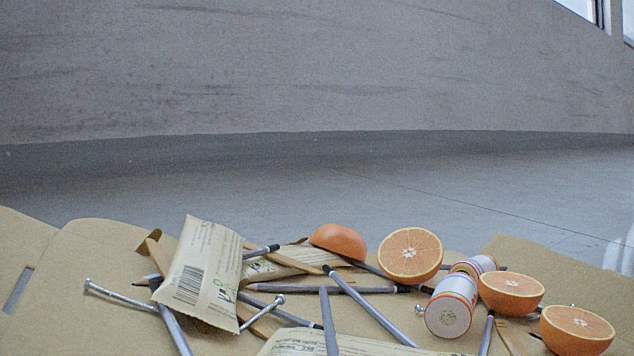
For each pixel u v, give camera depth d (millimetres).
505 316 376
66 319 201
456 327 314
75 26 1043
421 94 1771
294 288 377
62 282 240
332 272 409
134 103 1179
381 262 433
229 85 1328
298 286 379
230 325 265
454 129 1917
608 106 3016
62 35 1027
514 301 354
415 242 442
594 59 2754
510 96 2135
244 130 1380
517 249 497
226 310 273
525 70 2191
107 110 1139
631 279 352
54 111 1054
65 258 278
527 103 2240
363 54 1581
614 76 3051
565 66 2470
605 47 2879
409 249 437
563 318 298
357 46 1561
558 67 2414
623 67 3184
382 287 407
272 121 1428
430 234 446
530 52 2202
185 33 1223
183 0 1199
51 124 1055
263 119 1409
